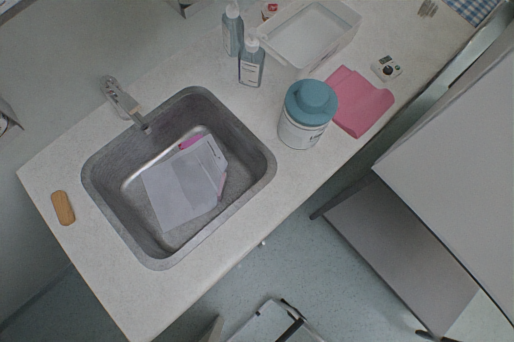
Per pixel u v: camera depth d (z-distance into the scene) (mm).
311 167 760
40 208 705
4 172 703
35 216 939
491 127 428
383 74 837
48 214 702
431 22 939
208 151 871
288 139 726
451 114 478
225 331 1422
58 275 1397
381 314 1463
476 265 672
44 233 1055
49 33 533
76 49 609
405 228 1376
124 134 771
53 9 502
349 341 1420
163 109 797
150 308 645
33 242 1041
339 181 1678
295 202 730
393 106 825
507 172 451
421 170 634
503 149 432
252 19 907
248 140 779
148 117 788
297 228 1589
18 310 1335
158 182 899
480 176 507
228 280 1497
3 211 801
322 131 681
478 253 640
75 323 1403
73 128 775
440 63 883
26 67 550
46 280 1362
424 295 1282
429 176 624
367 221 1382
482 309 1472
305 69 752
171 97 809
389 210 1401
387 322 1451
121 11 618
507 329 1434
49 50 561
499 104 393
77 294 1448
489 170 481
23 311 1390
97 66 688
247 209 721
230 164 924
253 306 1462
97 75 709
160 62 840
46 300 1429
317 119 623
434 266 1323
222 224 708
